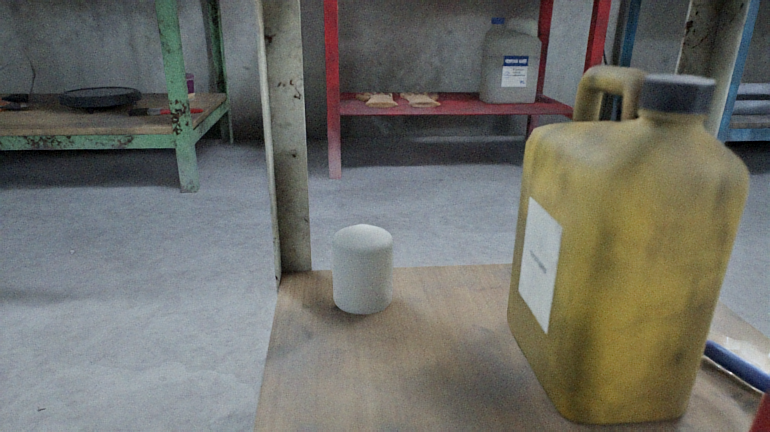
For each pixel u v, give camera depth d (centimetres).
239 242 128.7
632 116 43.1
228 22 208.8
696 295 41.4
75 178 173.3
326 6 155.8
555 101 201.6
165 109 171.8
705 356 54.9
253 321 96.9
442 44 220.1
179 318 97.5
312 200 156.7
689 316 42.1
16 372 82.8
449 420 46.7
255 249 125.1
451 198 159.8
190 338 91.7
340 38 215.2
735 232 40.1
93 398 77.6
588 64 170.8
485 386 51.0
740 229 140.1
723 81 65.0
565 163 43.8
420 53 220.5
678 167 37.5
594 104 51.3
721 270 41.0
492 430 45.7
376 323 60.8
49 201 153.2
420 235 133.9
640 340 42.5
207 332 93.5
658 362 43.5
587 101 51.2
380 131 231.3
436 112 175.3
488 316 62.4
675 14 224.9
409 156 203.5
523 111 178.9
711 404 49.0
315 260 120.2
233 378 82.1
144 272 113.8
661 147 37.6
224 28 209.5
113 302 102.4
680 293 41.1
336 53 161.0
